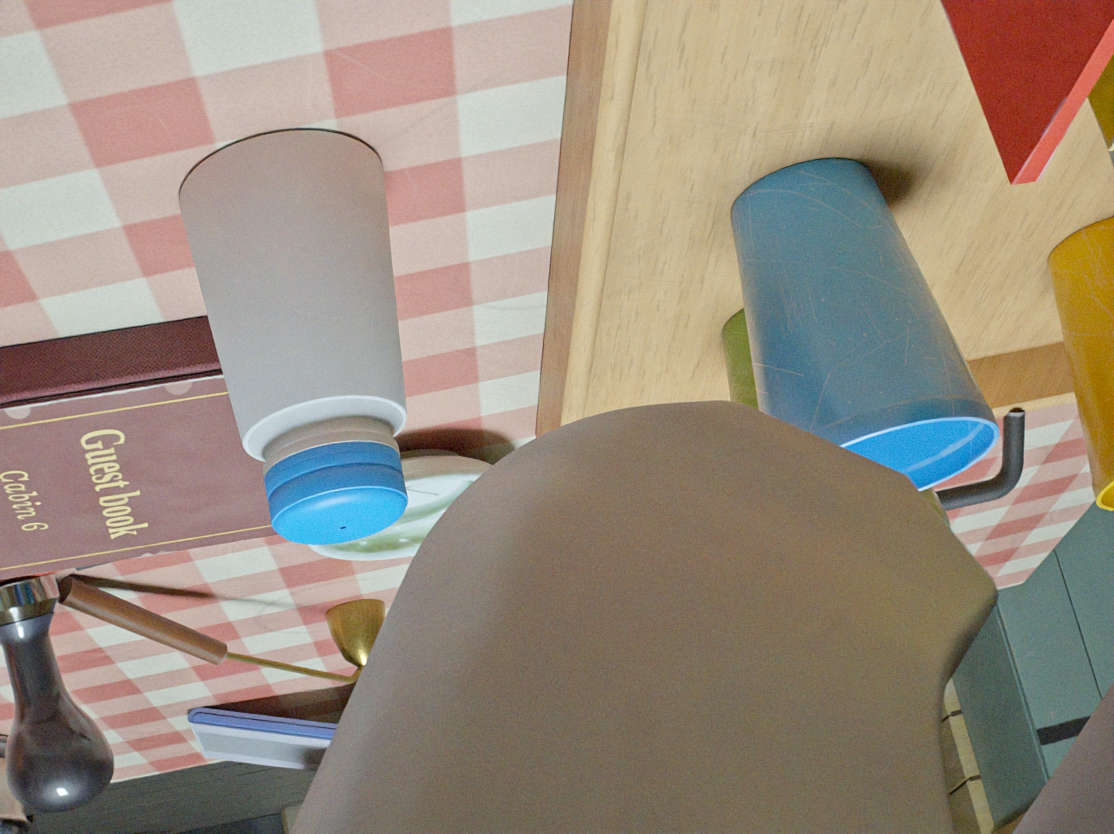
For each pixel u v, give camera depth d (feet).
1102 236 2.192
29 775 2.429
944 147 1.922
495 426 2.438
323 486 1.538
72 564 2.354
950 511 3.379
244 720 3.458
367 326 1.598
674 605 0.188
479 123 1.703
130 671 3.134
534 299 2.094
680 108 1.723
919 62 1.739
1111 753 0.344
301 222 1.603
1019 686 8.592
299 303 1.578
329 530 1.588
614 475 0.226
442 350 2.168
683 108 1.724
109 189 1.654
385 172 1.748
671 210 1.919
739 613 0.195
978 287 2.317
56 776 2.428
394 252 1.907
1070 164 2.031
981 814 9.447
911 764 0.176
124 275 1.814
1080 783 0.354
